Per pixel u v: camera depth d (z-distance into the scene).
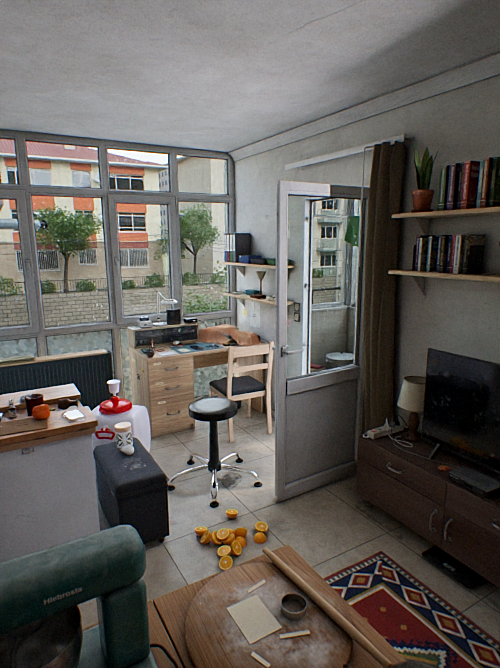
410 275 2.584
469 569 2.357
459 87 2.427
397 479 2.617
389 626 2.033
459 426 2.451
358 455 2.887
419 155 2.696
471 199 2.272
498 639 1.970
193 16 1.803
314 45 2.079
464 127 2.433
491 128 2.308
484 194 2.173
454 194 2.320
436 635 1.985
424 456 2.589
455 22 1.869
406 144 2.768
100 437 3.214
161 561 2.467
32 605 0.815
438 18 1.834
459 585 2.280
